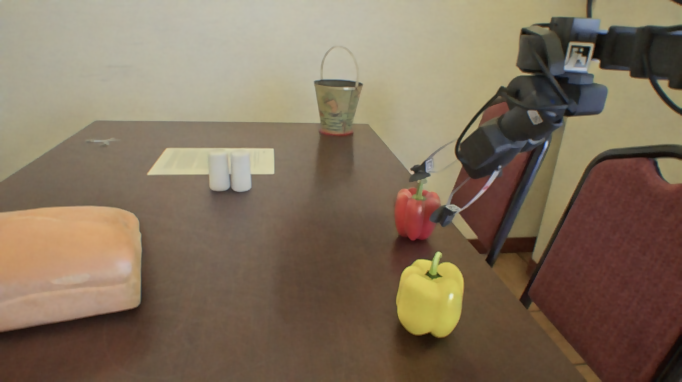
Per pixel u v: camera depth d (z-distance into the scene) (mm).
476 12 1777
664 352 699
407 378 481
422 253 739
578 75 496
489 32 1817
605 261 836
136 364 478
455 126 1961
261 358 497
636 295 757
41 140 1712
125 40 1620
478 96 1922
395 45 1780
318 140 1355
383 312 587
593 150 1656
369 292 628
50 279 495
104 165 1053
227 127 1445
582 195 930
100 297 527
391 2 1712
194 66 1694
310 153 1227
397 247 754
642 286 749
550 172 2134
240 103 1776
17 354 480
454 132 1972
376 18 1727
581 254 897
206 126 1444
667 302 701
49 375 456
